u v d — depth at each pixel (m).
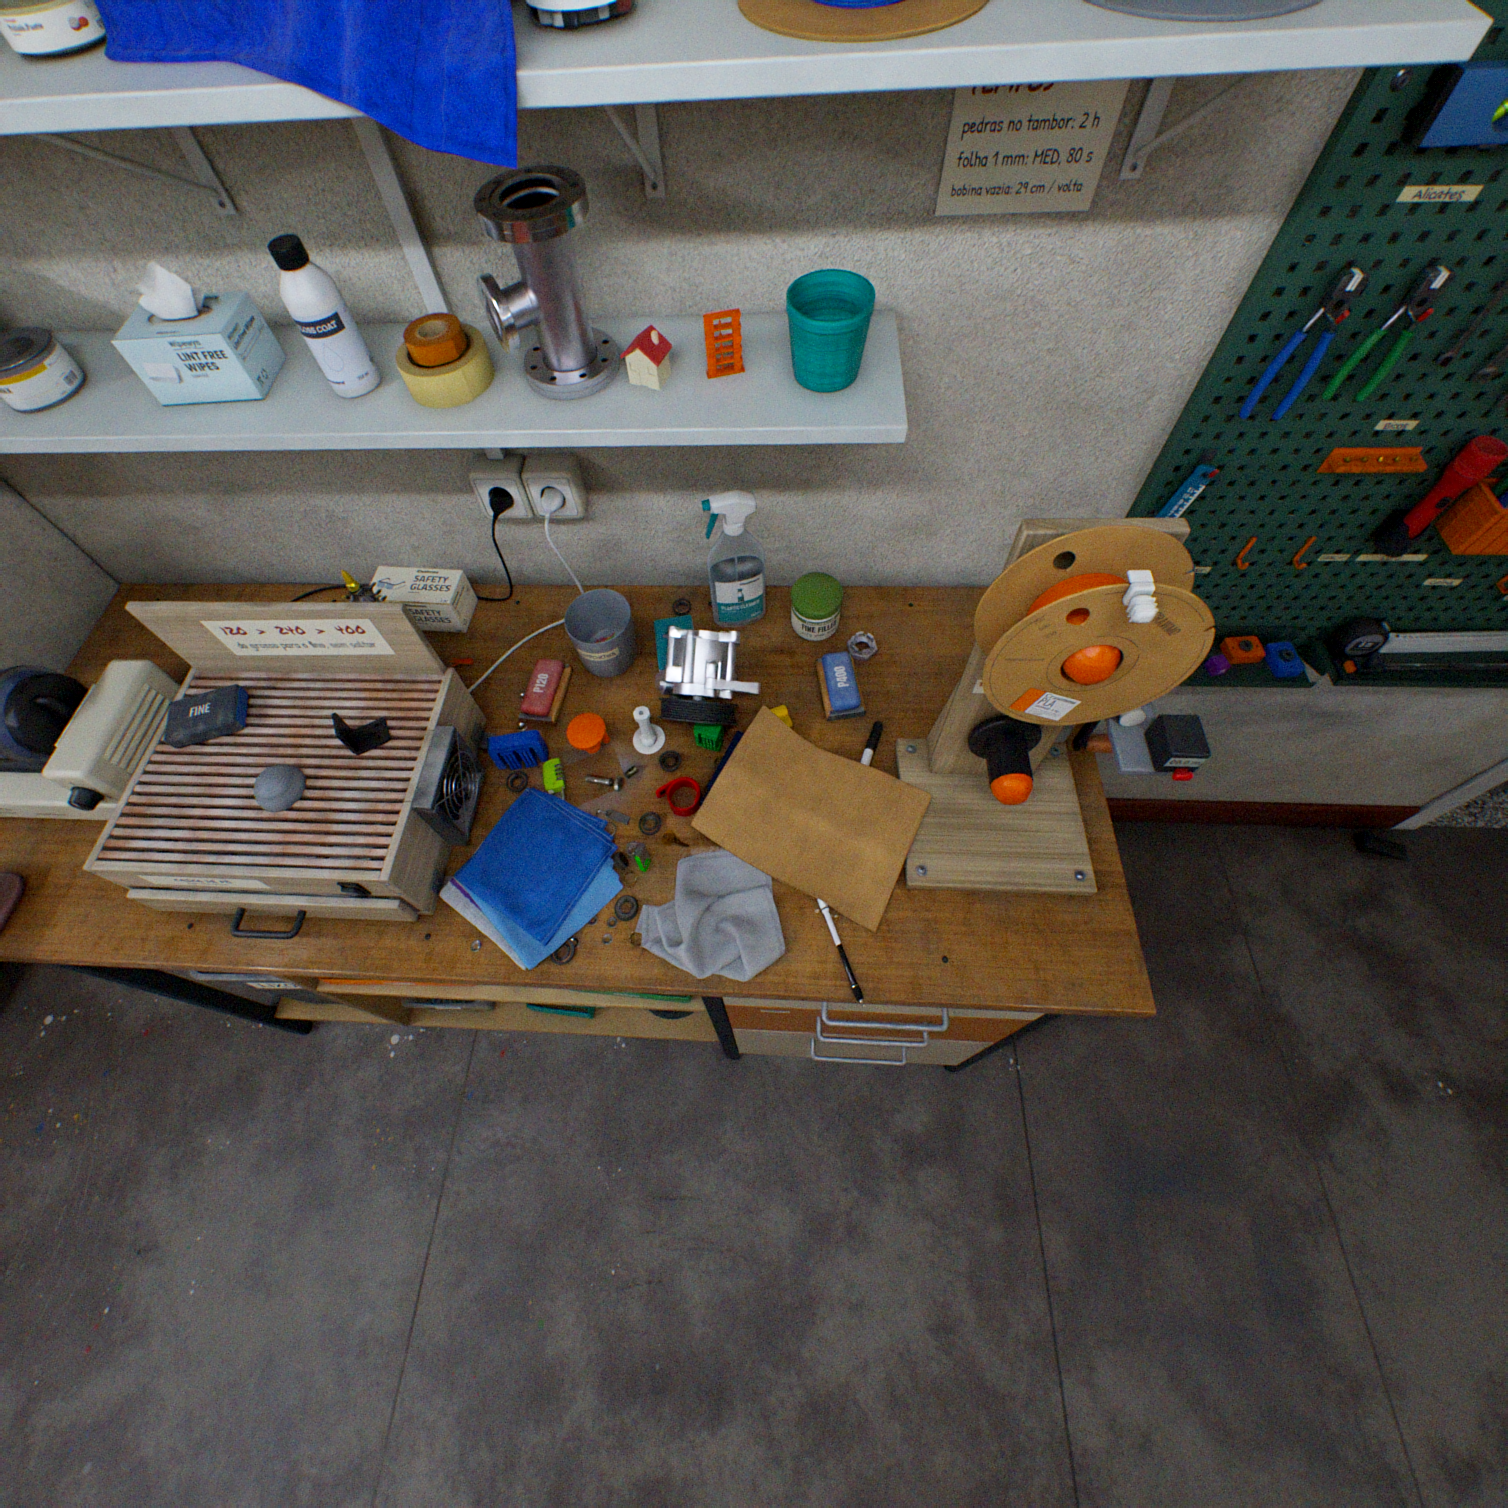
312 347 0.751
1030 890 0.896
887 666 1.101
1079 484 1.022
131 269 0.843
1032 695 0.675
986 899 0.907
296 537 1.204
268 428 0.780
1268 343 0.818
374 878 0.828
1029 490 1.036
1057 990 0.847
